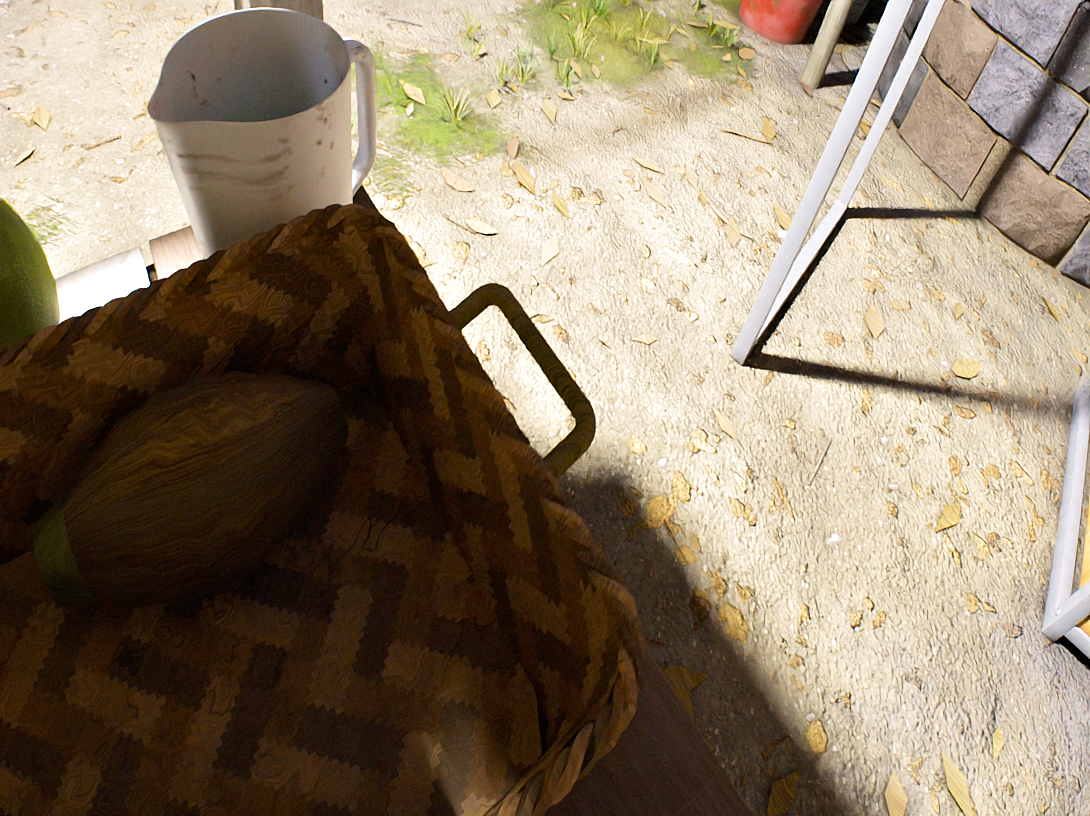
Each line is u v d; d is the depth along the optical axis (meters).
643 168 1.255
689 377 0.948
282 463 0.336
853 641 0.737
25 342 0.296
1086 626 0.726
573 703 0.306
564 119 1.313
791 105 1.522
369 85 0.492
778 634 0.730
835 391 0.980
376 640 0.358
